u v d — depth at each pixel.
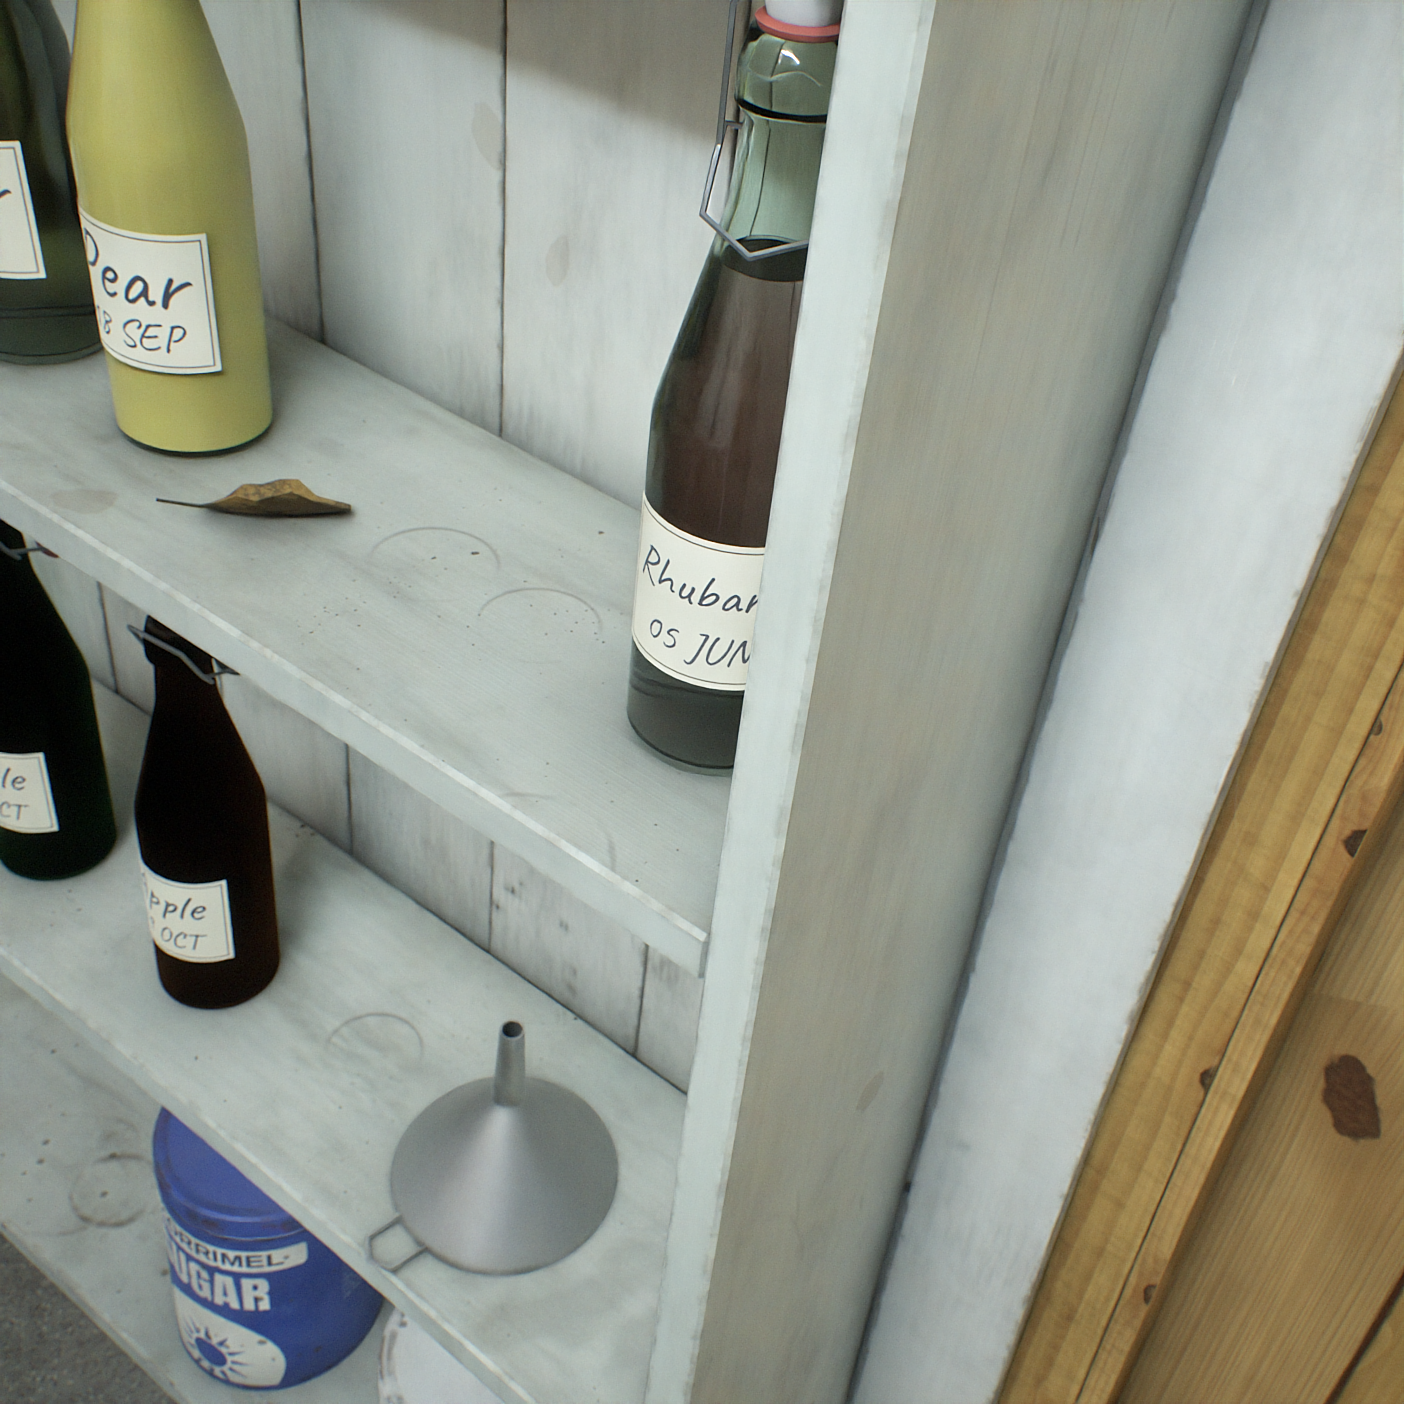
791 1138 0.644
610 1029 0.971
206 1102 0.904
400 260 0.780
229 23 0.779
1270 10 0.480
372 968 0.986
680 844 0.577
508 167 0.709
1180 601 0.582
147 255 0.672
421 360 0.804
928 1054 0.764
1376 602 0.554
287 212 0.815
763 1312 0.727
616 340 0.715
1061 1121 0.742
